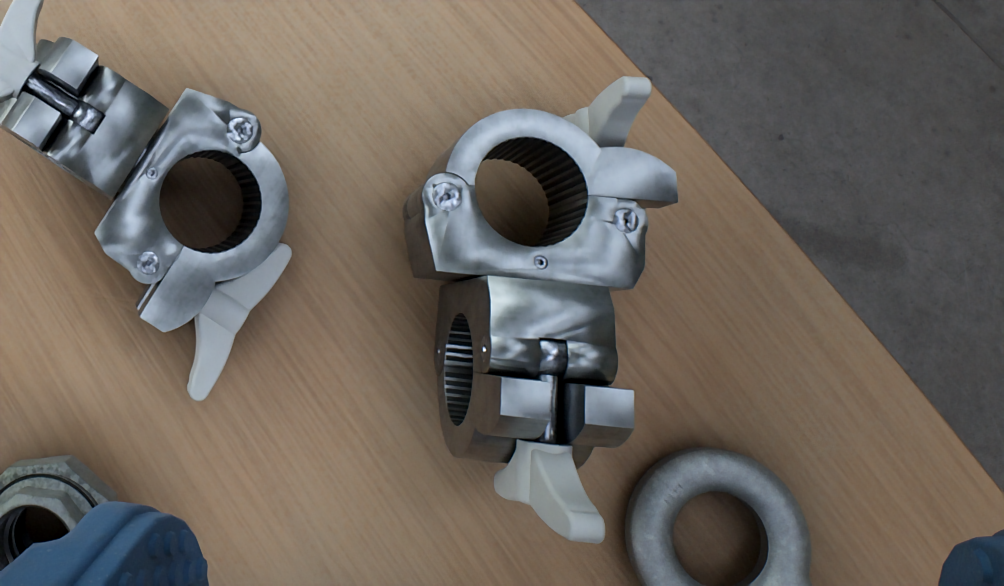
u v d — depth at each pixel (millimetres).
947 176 1030
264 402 393
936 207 1021
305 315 403
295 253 414
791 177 1085
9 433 414
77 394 413
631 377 360
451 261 331
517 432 276
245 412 394
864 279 1017
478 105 418
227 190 432
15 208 454
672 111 395
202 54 460
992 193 1006
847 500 320
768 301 356
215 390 400
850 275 1024
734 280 363
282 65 449
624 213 322
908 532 308
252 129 383
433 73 429
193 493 386
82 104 363
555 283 302
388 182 416
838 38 1130
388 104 429
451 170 344
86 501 356
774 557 304
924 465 315
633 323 367
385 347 390
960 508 306
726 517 330
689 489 323
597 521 236
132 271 370
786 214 1071
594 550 339
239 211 427
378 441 376
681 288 367
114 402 408
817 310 349
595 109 348
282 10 459
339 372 390
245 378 399
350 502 370
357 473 373
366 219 412
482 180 406
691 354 357
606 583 333
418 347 386
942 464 314
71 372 418
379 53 439
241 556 372
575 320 291
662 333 363
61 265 438
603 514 343
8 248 447
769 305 355
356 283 403
